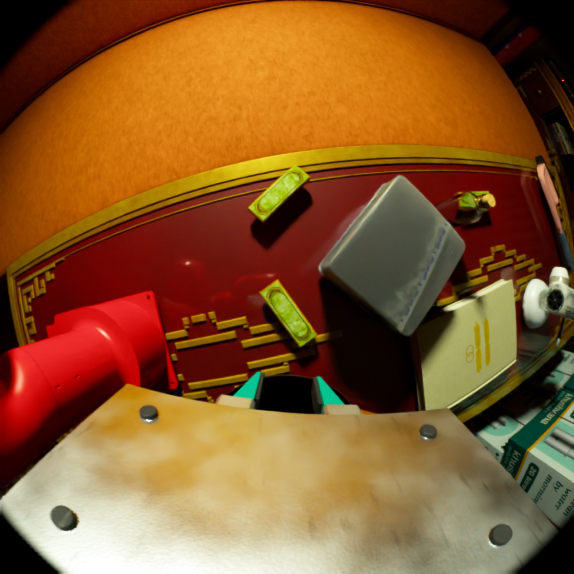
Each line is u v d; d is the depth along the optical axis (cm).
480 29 36.1
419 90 44.1
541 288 28.6
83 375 14.4
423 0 31.9
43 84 31.8
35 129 36.8
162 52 39.1
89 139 39.6
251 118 42.5
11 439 5.3
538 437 25.5
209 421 6.4
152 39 38.2
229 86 41.6
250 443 5.7
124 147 40.8
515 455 27.6
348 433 6.4
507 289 28.2
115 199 41.7
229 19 39.5
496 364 28.8
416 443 5.7
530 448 24.6
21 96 27.9
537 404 38.4
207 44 40.0
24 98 30.0
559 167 58.7
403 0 34.9
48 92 35.6
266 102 42.4
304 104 42.9
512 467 27.4
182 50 39.6
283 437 6.1
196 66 40.5
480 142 46.1
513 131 46.9
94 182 40.8
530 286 30.4
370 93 43.5
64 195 40.2
